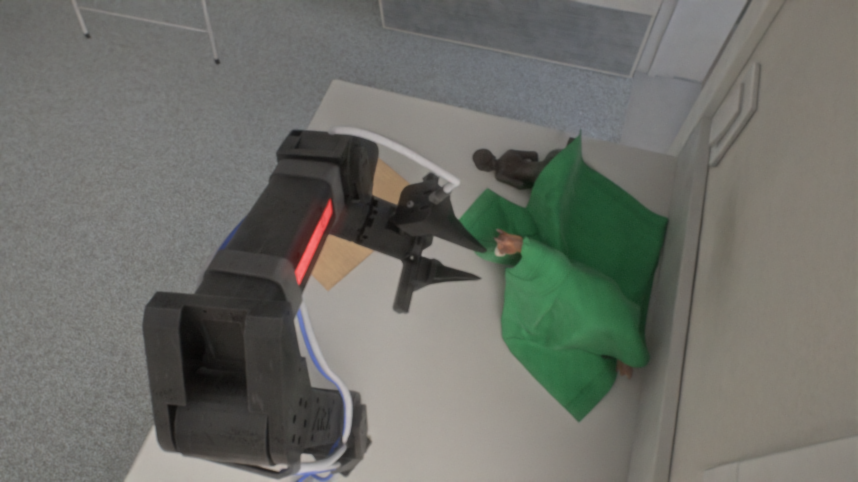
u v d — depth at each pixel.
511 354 0.760
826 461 0.310
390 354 0.766
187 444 0.352
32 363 1.711
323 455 0.638
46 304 1.798
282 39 2.296
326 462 0.462
